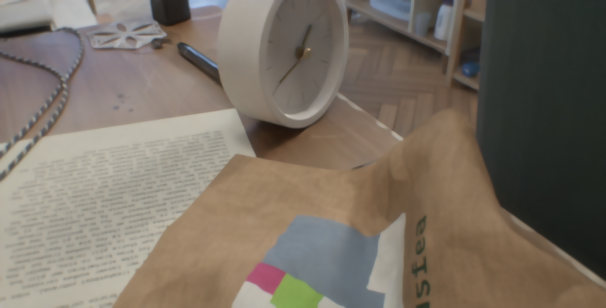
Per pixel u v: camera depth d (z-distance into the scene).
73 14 0.668
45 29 0.555
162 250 0.252
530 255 0.176
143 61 0.458
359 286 0.234
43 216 0.283
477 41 2.121
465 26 2.042
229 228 0.265
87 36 0.509
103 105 0.390
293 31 0.336
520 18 0.274
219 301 0.210
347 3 2.589
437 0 2.234
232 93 0.331
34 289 0.239
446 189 0.204
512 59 0.290
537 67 0.274
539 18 0.262
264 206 0.284
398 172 0.248
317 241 0.246
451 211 0.197
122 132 0.355
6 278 0.245
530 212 0.315
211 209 0.283
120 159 0.328
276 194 0.293
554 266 0.175
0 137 0.353
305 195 0.292
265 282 0.218
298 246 0.241
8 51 0.480
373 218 0.266
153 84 0.420
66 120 0.372
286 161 0.326
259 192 0.295
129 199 0.294
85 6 0.694
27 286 0.241
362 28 2.616
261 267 0.225
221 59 0.320
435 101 1.956
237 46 0.310
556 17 0.251
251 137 0.351
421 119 1.844
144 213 0.284
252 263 0.228
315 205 0.283
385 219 0.255
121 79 0.428
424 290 0.197
